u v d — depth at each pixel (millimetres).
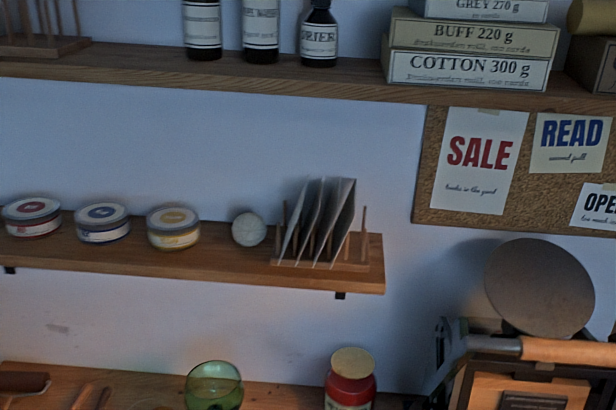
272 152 939
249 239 903
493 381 841
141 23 854
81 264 866
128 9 845
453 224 964
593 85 704
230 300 1092
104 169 975
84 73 712
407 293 1056
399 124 901
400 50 684
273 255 882
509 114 865
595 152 884
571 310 841
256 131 923
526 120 867
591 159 890
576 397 844
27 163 980
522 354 643
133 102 914
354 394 1037
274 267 875
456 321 848
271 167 952
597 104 687
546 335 818
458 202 941
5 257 870
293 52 859
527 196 929
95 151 960
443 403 898
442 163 910
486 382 842
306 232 879
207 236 954
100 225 887
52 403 1102
